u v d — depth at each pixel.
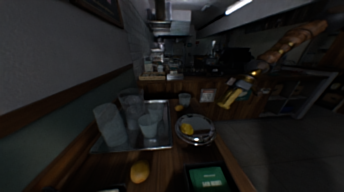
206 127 0.357
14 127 0.195
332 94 1.914
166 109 0.582
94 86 0.420
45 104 0.247
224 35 5.760
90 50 0.415
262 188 0.808
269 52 0.353
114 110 0.549
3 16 0.192
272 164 0.979
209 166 0.275
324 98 2.015
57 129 0.277
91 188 0.249
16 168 0.199
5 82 0.190
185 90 1.159
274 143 1.202
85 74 0.383
